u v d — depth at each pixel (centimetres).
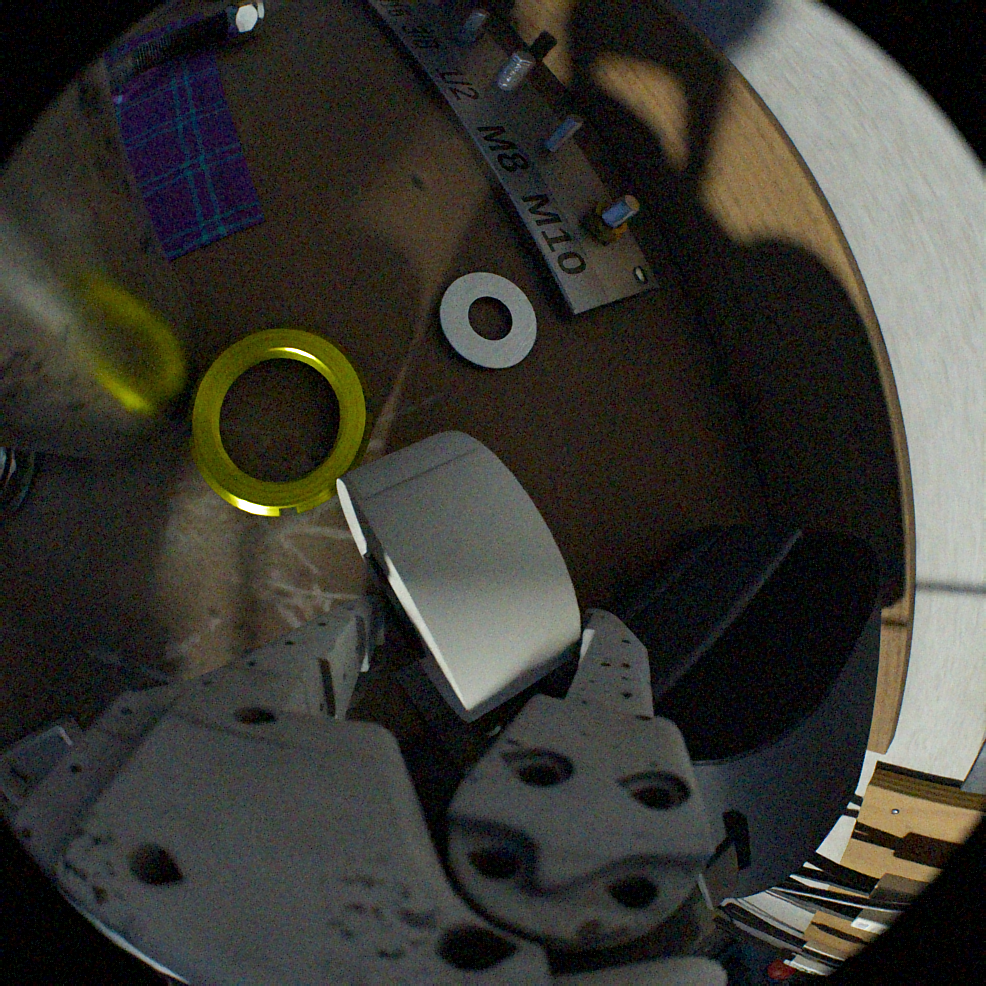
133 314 5.6
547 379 16.2
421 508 8.3
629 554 17.7
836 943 22.3
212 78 9.8
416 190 14.1
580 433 16.7
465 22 12.9
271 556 12.3
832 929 23.7
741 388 20.2
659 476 18.4
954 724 13.0
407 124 13.9
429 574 7.7
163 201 10.1
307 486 11.9
